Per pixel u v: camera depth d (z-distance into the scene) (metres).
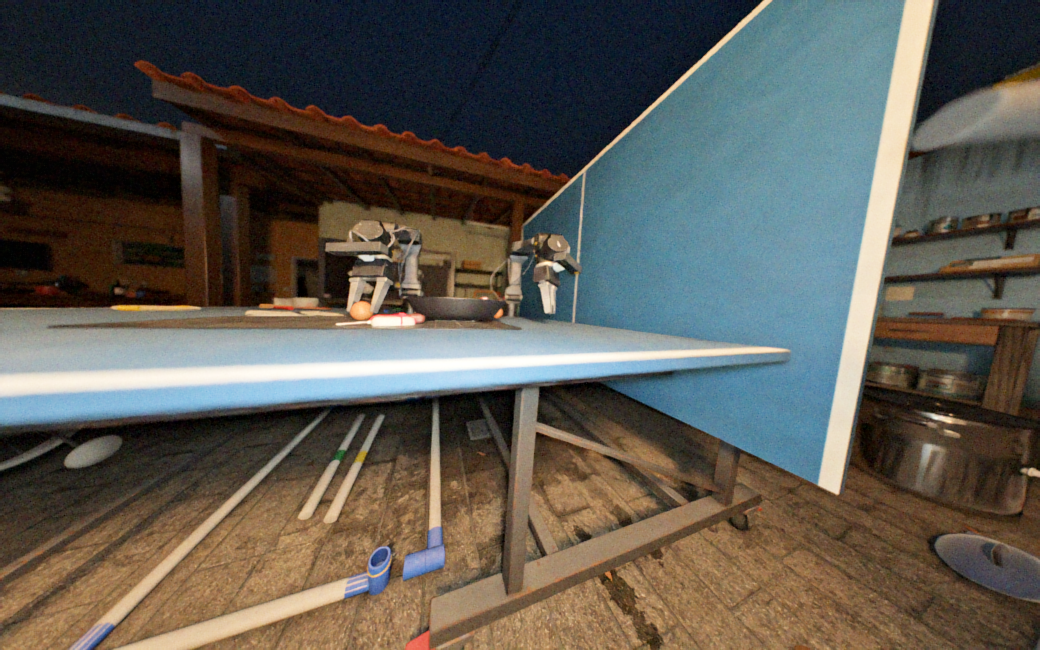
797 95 0.411
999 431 0.626
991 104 0.110
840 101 0.366
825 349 0.376
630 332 0.434
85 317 0.343
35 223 3.476
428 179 2.024
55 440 0.750
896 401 0.774
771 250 0.439
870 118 0.340
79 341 0.174
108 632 0.359
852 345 0.352
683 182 0.599
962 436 0.659
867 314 0.340
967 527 0.610
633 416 1.199
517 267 0.919
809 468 0.389
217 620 0.369
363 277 0.486
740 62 0.490
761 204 0.454
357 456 0.778
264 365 0.129
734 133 0.497
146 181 2.893
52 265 3.568
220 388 0.103
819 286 0.383
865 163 0.344
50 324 0.257
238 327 0.277
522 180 2.020
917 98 0.311
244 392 0.106
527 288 1.614
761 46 0.458
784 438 0.418
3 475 0.656
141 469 0.710
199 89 1.338
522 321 0.675
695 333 0.564
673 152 0.626
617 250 0.814
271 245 4.408
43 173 2.573
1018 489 0.622
